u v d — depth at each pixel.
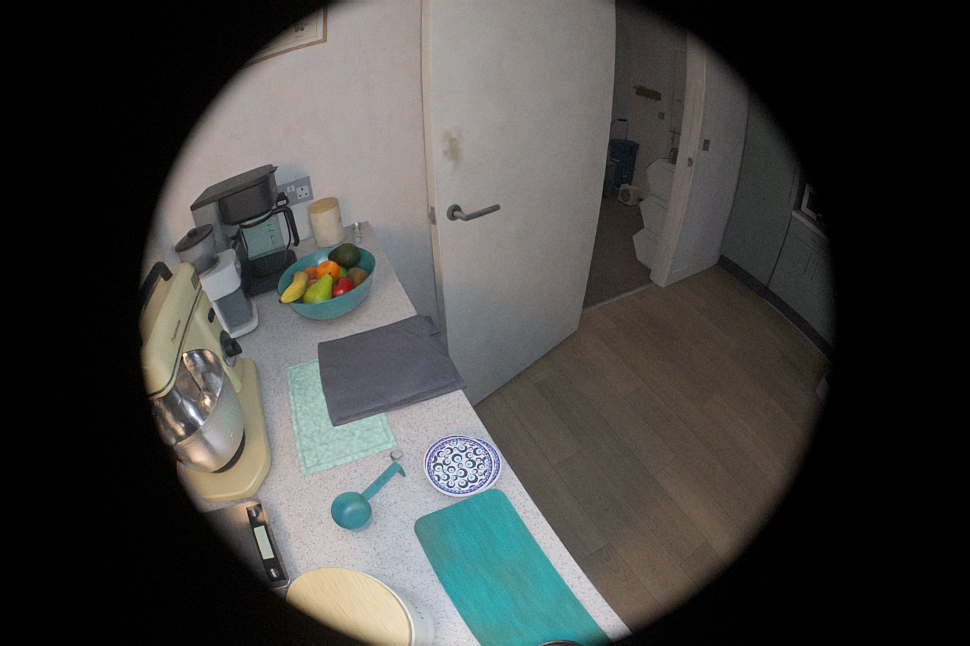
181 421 0.436
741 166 2.208
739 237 2.458
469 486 0.460
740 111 1.813
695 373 1.830
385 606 0.224
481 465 0.487
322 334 0.748
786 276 2.088
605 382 1.810
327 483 0.478
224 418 0.395
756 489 1.186
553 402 1.717
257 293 0.856
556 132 1.155
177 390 0.398
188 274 0.436
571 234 1.554
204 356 0.460
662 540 1.107
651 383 1.791
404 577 0.371
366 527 0.413
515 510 0.458
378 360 0.680
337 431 0.553
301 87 0.811
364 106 0.961
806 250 1.820
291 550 0.373
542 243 1.431
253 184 0.687
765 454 1.332
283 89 0.781
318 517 0.428
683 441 1.488
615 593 0.951
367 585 0.240
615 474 1.390
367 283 0.760
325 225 1.017
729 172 2.158
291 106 0.834
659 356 1.948
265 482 0.458
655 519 1.192
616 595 0.942
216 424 0.375
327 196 1.087
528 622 0.317
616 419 1.623
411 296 1.509
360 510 0.447
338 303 0.711
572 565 0.387
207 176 0.797
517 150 1.078
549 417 1.648
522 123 1.029
